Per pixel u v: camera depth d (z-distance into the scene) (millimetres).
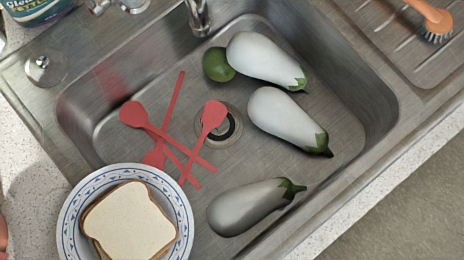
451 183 1780
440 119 891
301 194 1037
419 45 932
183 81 1094
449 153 1805
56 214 860
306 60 1096
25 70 912
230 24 1123
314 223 850
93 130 1065
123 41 929
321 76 1086
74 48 926
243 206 958
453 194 1771
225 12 1081
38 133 888
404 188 1777
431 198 1768
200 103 1083
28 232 853
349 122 1072
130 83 1043
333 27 937
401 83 908
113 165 858
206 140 1063
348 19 941
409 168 875
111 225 821
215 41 1115
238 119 1073
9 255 845
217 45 1113
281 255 839
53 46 927
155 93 1088
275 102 1004
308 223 851
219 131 1065
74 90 935
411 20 943
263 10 1107
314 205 859
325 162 1052
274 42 1114
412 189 1776
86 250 832
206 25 690
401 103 900
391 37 936
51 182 872
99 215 823
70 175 871
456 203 1764
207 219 983
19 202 865
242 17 1127
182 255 824
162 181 854
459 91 904
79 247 828
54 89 908
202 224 1024
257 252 841
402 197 1770
